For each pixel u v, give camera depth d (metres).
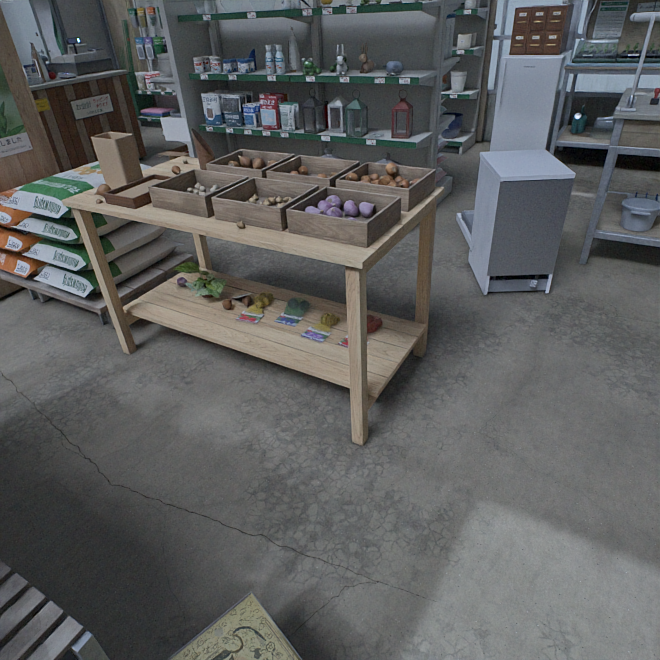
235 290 2.329
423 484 1.595
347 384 1.731
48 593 1.362
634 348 2.119
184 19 3.391
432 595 1.300
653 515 1.458
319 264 2.951
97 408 1.987
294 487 1.613
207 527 1.507
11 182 2.681
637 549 1.374
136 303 2.278
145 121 6.645
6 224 2.313
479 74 4.646
